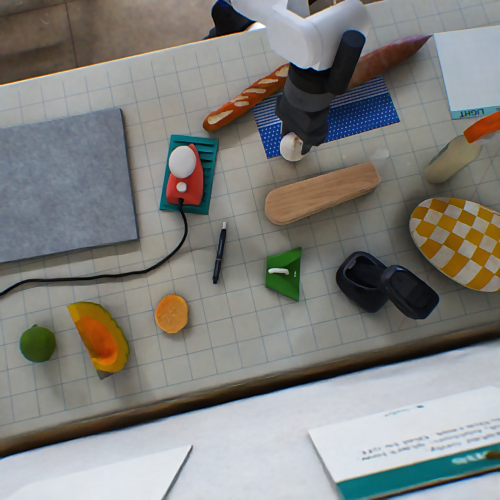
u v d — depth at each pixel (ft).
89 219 3.011
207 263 2.979
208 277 2.961
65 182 3.064
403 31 3.265
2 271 2.998
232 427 2.039
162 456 1.721
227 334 2.890
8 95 3.238
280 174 3.083
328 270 2.953
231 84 3.216
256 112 3.171
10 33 6.682
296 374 3.554
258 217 3.030
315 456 1.317
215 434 1.972
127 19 6.683
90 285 2.968
